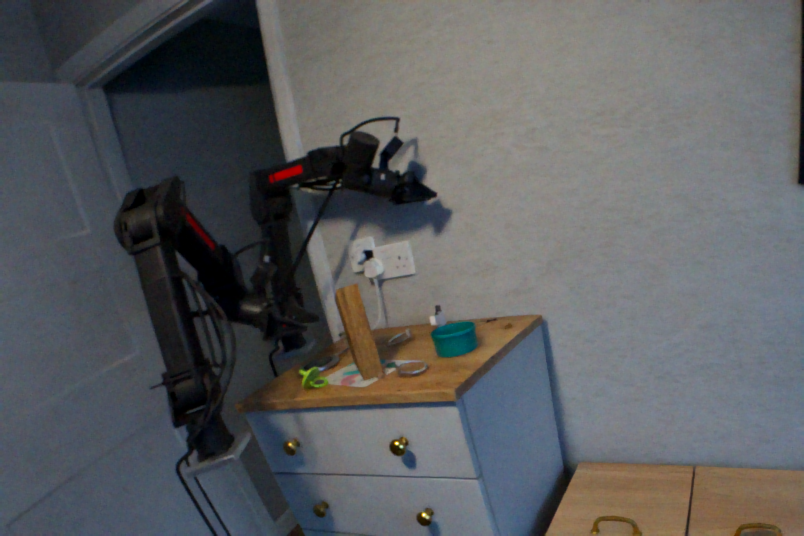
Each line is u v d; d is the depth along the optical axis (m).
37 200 0.704
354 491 0.917
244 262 1.615
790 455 1.252
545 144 0.866
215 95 1.222
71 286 0.864
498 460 0.931
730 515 1.102
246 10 1.111
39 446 0.835
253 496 1.769
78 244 0.851
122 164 0.930
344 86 0.784
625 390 1.203
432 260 1.044
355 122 0.839
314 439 0.848
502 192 0.936
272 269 0.705
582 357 1.163
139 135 0.991
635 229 0.964
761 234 0.936
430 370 0.822
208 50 1.114
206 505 1.497
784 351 1.088
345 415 0.803
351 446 0.846
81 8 0.574
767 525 1.000
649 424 1.253
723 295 1.029
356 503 0.938
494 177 0.916
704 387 1.171
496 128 0.849
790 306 1.022
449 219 0.980
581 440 1.308
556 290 1.066
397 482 0.885
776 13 0.659
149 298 0.469
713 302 1.042
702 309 1.055
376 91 0.796
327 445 0.852
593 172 0.897
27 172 0.657
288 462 0.896
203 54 1.102
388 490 0.901
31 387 0.797
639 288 1.043
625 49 0.735
